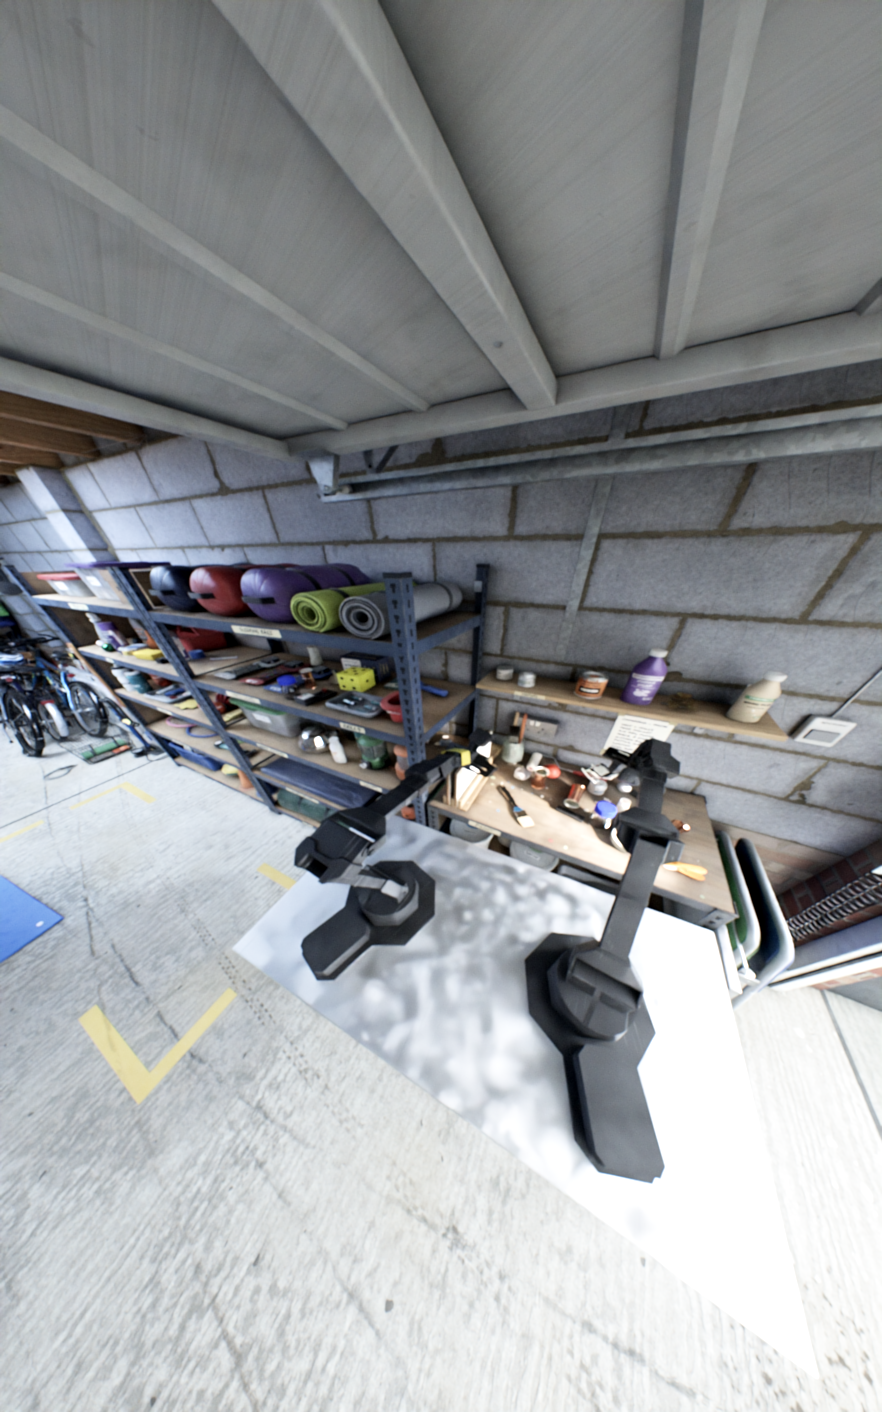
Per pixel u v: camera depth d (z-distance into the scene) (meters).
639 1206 0.384
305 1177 0.804
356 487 0.749
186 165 0.196
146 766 2.378
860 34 0.149
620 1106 0.427
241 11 0.121
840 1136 0.851
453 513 0.862
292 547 1.182
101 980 1.182
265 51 0.131
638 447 0.507
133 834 1.799
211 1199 0.778
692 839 0.883
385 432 0.574
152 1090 0.938
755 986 0.824
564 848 0.861
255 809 1.965
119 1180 0.804
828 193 0.216
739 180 0.208
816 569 0.627
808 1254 0.710
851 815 0.874
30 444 1.219
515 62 0.157
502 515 0.813
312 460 0.688
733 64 0.154
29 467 1.459
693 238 0.239
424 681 1.226
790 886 1.104
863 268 0.275
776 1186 0.786
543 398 0.434
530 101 0.170
